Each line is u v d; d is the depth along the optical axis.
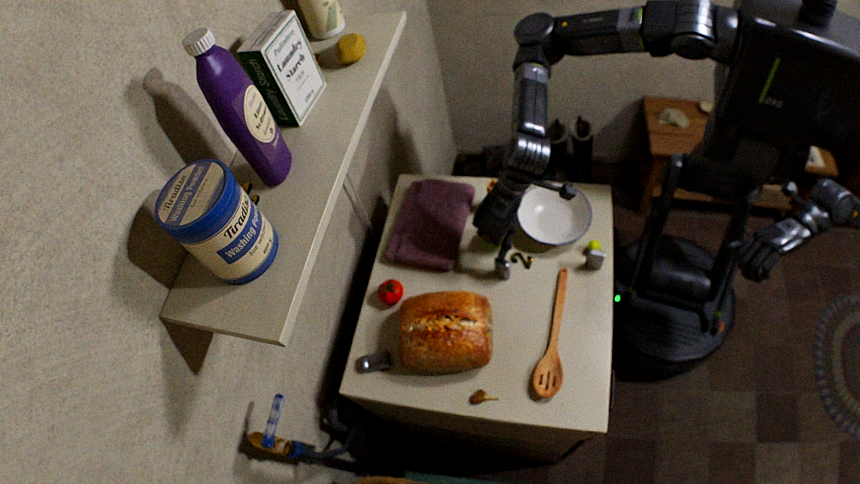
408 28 1.454
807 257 1.665
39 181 0.372
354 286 1.208
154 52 0.499
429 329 0.869
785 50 0.591
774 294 1.627
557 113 1.980
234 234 0.485
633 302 1.511
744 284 1.685
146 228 0.526
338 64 0.758
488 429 0.987
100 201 0.452
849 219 0.639
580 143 1.845
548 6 1.529
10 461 0.328
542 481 1.485
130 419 0.503
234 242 0.491
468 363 0.863
